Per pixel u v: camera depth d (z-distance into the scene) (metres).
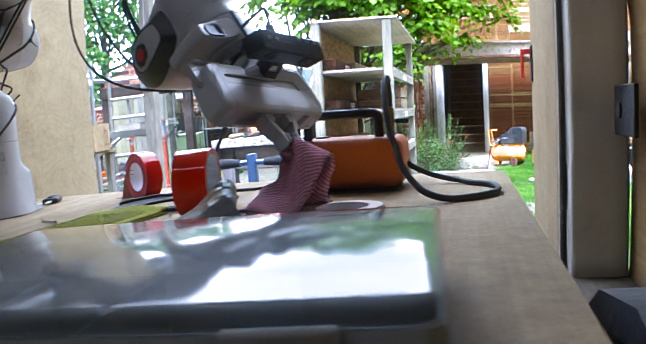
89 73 6.197
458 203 0.911
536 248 0.612
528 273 0.524
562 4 1.380
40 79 1.864
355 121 4.777
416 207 0.890
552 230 1.649
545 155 1.774
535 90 2.030
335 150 1.046
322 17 9.132
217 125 0.706
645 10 1.178
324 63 3.505
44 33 1.867
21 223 0.973
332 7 8.448
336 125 4.052
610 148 1.348
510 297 0.462
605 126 1.338
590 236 1.394
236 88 0.721
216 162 0.914
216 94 0.690
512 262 0.562
